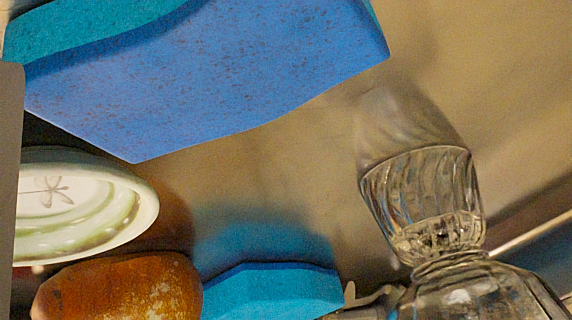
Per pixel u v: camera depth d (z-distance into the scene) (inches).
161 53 6.43
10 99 2.49
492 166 14.02
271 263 16.44
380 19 8.58
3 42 7.44
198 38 6.35
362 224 15.53
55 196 10.21
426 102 10.86
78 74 6.45
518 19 9.27
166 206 12.28
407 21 8.75
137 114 7.28
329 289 17.41
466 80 10.49
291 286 16.26
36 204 10.32
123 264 13.58
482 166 13.90
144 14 6.45
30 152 8.77
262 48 6.70
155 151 8.11
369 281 20.36
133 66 6.52
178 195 11.97
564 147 13.94
